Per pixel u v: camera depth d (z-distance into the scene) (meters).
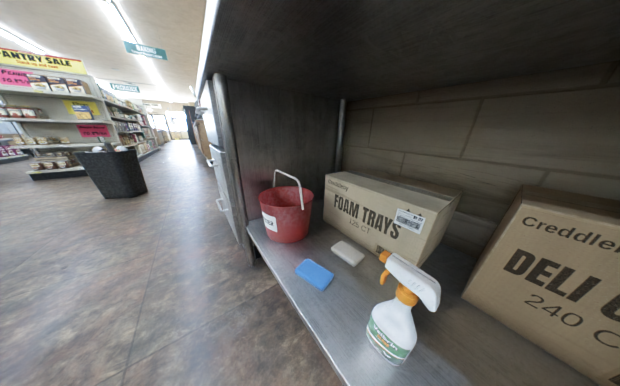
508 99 0.430
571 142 0.365
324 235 0.662
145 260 0.818
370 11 0.219
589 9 0.190
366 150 0.856
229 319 0.572
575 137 0.360
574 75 0.343
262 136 0.662
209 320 0.565
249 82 0.562
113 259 0.813
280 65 0.414
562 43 0.260
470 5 0.198
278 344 0.506
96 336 0.497
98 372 0.420
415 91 0.609
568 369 0.269
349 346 0.308
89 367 0.428
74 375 0.411
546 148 0.397
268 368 0.449
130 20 3.319
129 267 0.770
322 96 0.766
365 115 0.811
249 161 0.664
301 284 0.442
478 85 0.470
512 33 0.245
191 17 3.270
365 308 0.380
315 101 0.758
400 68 0.407
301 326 0.559
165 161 3.601
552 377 0.260
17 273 0.702
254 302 0.637
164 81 7.527
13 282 0.659
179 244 0.949
